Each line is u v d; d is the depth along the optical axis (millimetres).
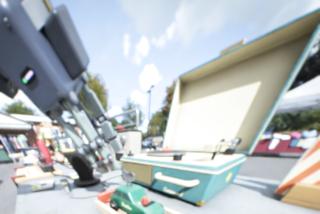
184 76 404
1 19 80
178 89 435
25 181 491
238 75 328
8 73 105
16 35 86
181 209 247
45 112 133
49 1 107
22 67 101
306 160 228
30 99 122
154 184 323
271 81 288
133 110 488
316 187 217
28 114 45749
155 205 185
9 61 98
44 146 813
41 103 125
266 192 307
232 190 327
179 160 261
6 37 87
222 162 228
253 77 309
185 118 461
